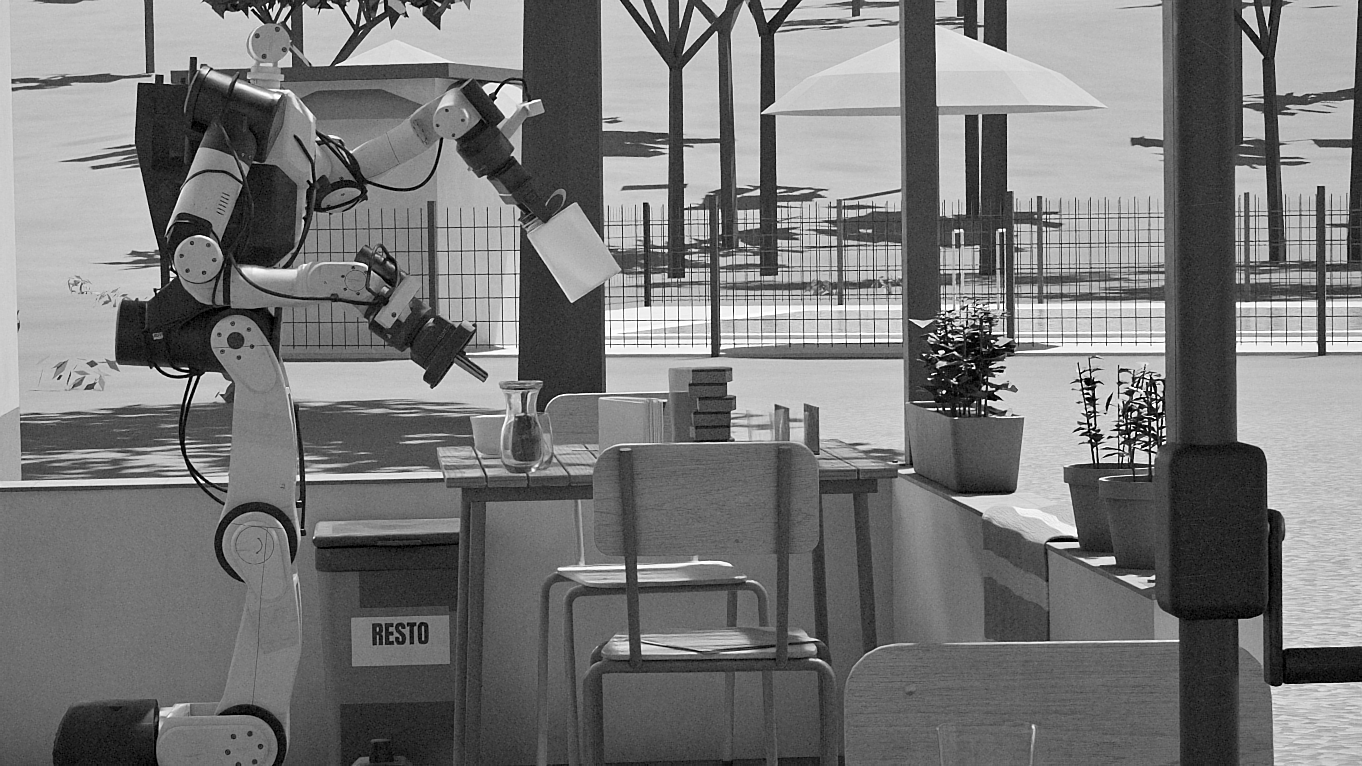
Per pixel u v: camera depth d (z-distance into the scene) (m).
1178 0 2.195
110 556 7.475
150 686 7.495
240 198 5.944
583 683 5.825
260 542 5.990
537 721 7.363
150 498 7.477
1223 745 2.209
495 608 7.552
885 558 7.620
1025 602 6.023
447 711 7.222
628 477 5.732
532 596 7.557
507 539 7.547
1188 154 2.194
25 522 7.456
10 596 7.461
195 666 7.502
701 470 5.747
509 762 7.570
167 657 7.496
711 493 5.755
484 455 6.589
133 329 6.001
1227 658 2.208
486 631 7.552
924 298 7.647
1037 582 5.914
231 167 5.772
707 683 7.599
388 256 5.786
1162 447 2.227
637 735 7.591
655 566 7.257
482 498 6.196
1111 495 5.401
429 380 5.740
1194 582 2.191
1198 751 2.211
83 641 7.479
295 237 6.021
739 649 5.851
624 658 5.826
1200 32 2.187
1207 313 2.195
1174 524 2.192
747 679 7.606
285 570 6.004
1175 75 2.203
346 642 7.191
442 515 7.532
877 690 3.045
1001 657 3.046
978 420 6.865
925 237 7.641
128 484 7.468
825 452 6.600
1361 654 2.224
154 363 5.996
